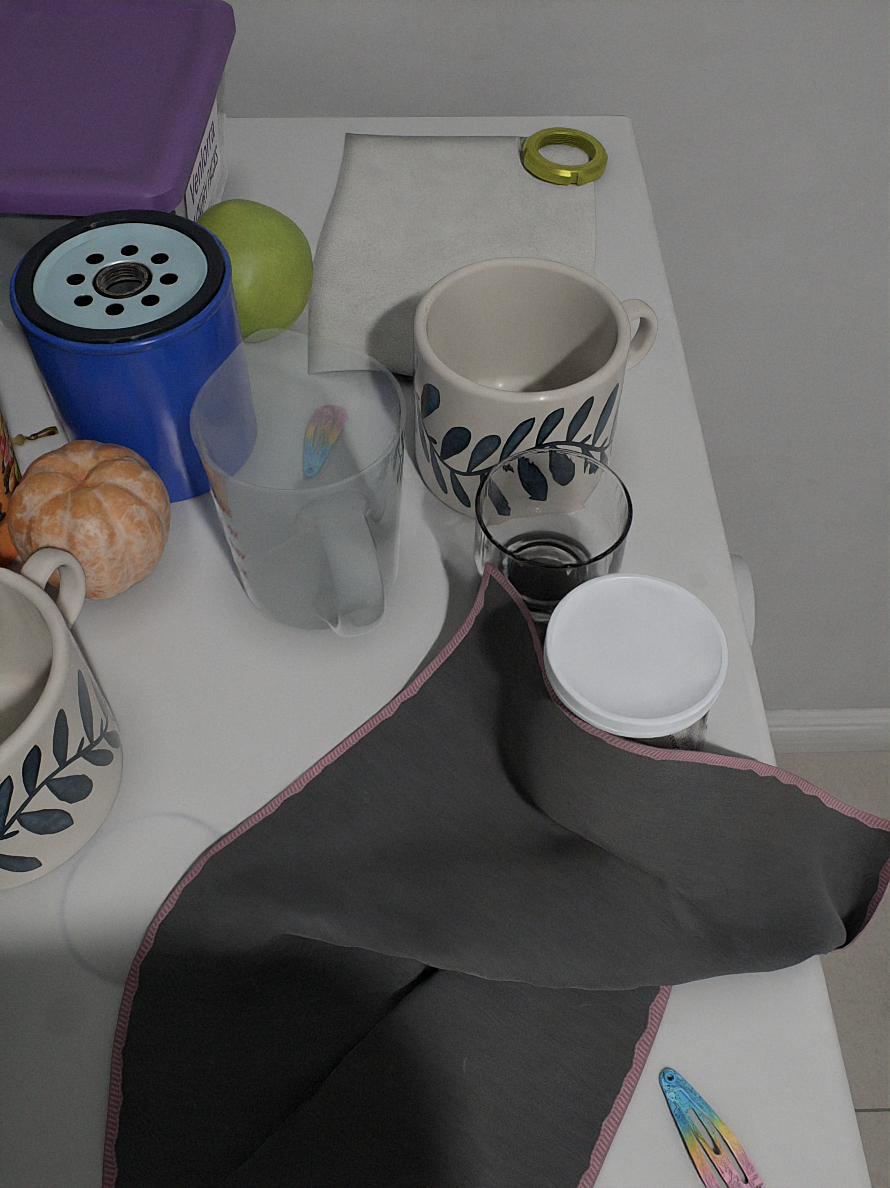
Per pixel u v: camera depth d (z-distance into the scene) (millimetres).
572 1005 380
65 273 464
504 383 552
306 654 467
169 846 415
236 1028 373
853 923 420
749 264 874
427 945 371
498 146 693
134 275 472
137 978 383
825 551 1184
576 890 384
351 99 753
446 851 407
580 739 372
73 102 544
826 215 839
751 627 557
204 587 487
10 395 558
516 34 719
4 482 465
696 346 942
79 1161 351
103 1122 358
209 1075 361
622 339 465
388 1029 358
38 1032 375
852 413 1014
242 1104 358
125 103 544
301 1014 371
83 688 384
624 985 377
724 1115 361
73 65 565
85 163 513
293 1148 344
